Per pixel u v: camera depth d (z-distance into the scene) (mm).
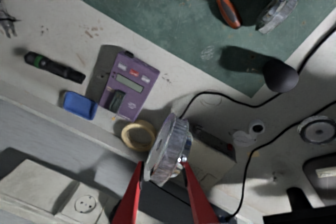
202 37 453
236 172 624
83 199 461
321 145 530
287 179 600
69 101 605
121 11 460
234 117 536
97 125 637
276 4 355
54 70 532
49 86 597
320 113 491
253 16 418
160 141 213
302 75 458
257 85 482
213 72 486
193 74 500
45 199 440
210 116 548
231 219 602
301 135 499
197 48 466
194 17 437
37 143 557
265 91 489
